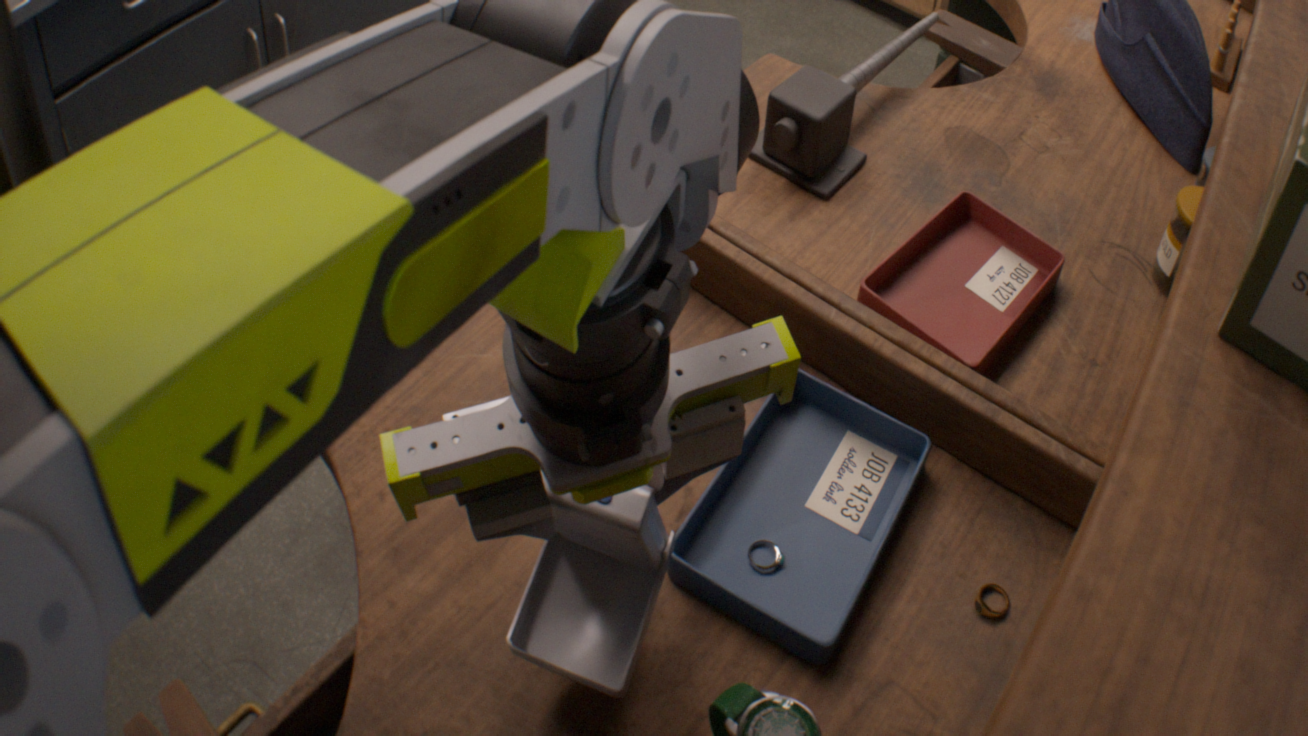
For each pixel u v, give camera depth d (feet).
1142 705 0.531
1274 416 0.754
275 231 0.413
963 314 2.411
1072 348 2.387
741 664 1.602
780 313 2.192
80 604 0.252
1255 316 0.793
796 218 2.628
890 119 3.089
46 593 0.230
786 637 1.606
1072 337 2.419
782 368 1.264
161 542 0.305
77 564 0.262
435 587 1.589
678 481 1.318
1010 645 1.699
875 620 1.716
